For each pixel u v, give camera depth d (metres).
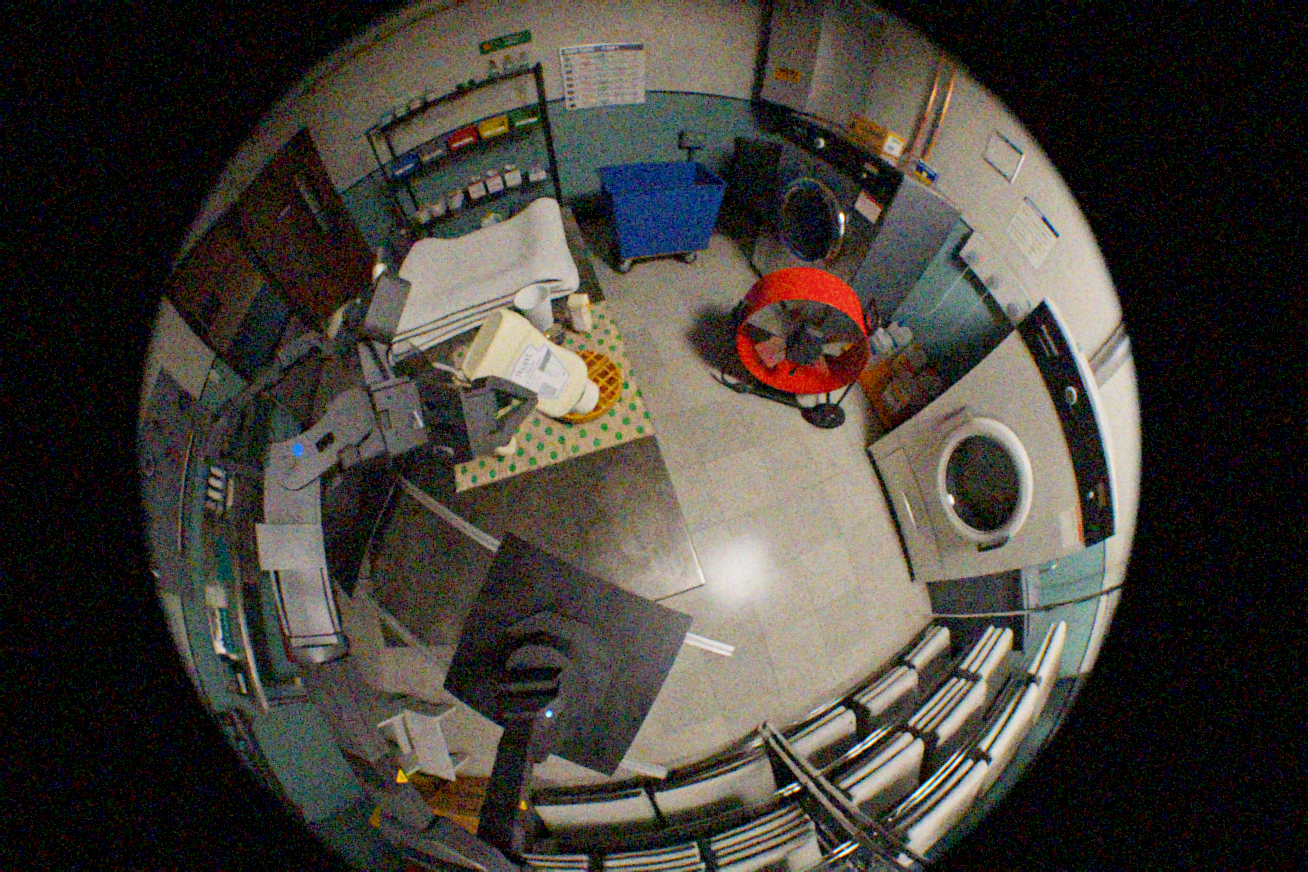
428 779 0.797
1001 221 0.490
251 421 0.711
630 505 0.596
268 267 0.895
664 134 1.723
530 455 0.633
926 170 0.635
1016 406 0.534
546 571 0.526
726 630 1.262
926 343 1.579
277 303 2.029
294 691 0.633
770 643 1.227
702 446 1.583
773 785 0.739
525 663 0.396
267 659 0.552
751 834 0.408
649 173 1.622
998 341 0.929
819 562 1.357
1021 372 0.475
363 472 0.591
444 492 0.604
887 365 1.762
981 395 0.709
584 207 2.272
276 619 0.807
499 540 0.570
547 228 0.795
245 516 0.594
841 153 0.825
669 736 1.068
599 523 0.584
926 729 0.441
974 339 1.129
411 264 0.741
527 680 0.346
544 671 0.387
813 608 1.276
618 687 0.451
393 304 0.143
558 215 0.869
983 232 0.682
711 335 1.844
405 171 1.111
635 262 2.115
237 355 1.349
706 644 0.486
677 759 1.013
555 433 0.650
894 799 0.302
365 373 0.149
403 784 0.068
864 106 0.836
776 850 0.288
